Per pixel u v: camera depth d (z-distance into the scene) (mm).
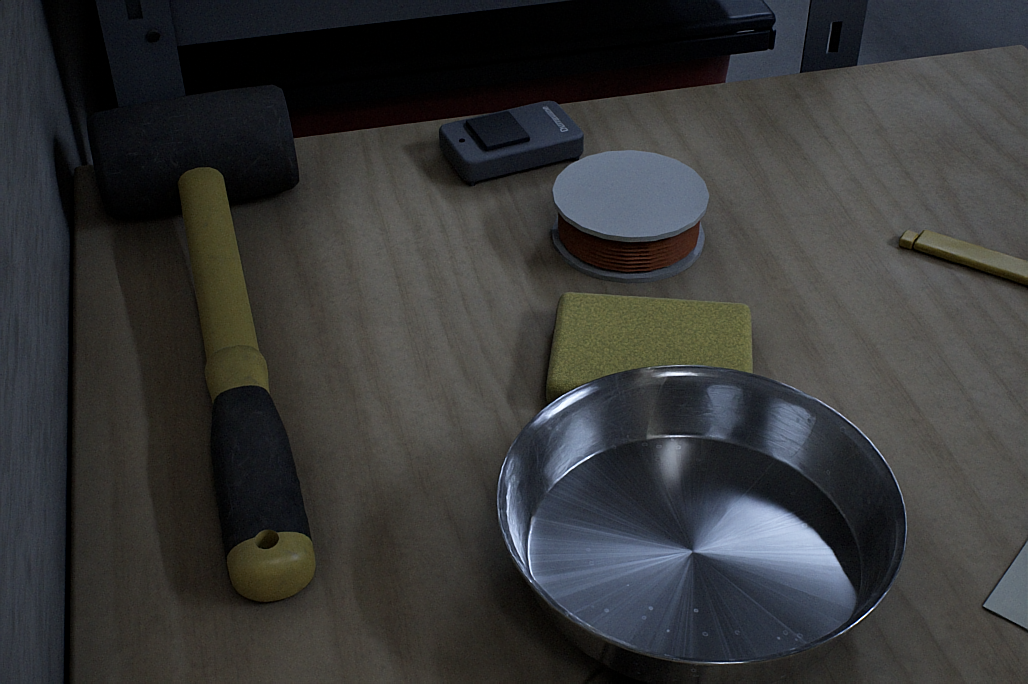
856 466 535
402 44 929
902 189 739
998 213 721
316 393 620
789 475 560
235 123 699
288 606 527
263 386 588
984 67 839
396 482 577
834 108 804
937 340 643
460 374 628
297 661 507
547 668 504
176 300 672
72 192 761
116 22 755
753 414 566
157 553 548
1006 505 563
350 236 712
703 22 951
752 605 509
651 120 796
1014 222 715
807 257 693
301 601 529
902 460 583
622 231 664
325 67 908
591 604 510
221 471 549
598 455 570
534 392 618
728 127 789
